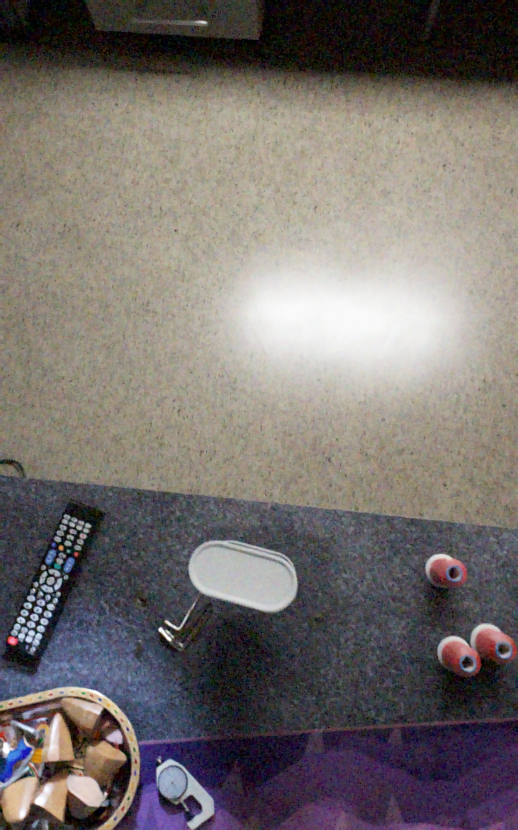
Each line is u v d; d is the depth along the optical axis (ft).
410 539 3.045
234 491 5.996
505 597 2.980
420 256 6.285
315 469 5.991
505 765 2.859
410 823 2.840
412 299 6.217
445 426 5.996
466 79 6.572
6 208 6.598
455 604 2.986
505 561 3.007
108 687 3.004
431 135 6.490
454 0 6.726
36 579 3.037
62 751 2.858
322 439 6.035
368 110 6.572
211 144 6.601
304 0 6.818
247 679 2.978
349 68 6.661
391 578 3.020
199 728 2.954
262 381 6.158
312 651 2.984
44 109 6.764
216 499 3.123
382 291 6.246
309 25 6.767
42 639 2.990
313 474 5.984
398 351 6.138
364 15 6.752
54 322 6.367
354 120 6.562
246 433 6.082
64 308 6.386
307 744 2.913
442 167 6.427
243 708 2.958
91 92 6.769
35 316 6.387
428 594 2.999
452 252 6.275
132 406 6.183
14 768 2.960
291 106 6.625
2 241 6.540
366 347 6.161
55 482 3.178
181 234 6.454
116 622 3.051
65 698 2.917
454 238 6.298
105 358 6.278
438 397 6.045
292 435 6.056
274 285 6.314
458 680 2.932
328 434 6.040
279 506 3.102
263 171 6.521
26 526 3.149
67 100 6.768
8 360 6.325
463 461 5.934
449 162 6.432
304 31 6.758
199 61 6.764
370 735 2.906
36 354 6.321
